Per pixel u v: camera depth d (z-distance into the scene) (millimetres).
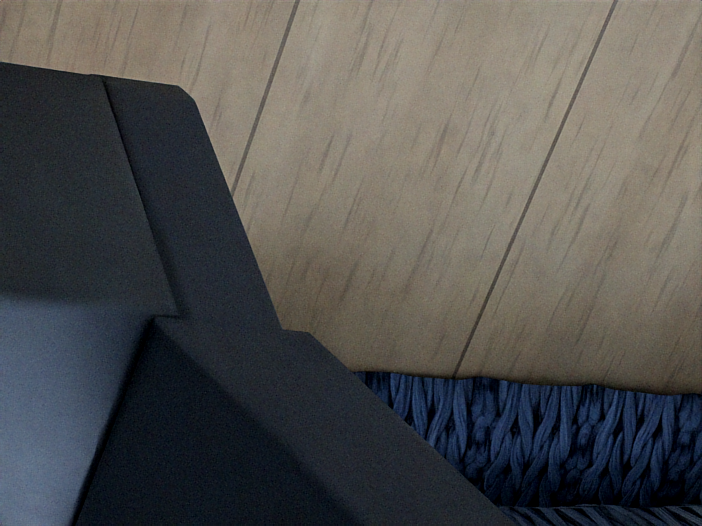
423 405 221
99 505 68
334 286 216
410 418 220
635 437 229
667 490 232
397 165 208
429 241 216
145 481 66
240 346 65
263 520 63
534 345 229
